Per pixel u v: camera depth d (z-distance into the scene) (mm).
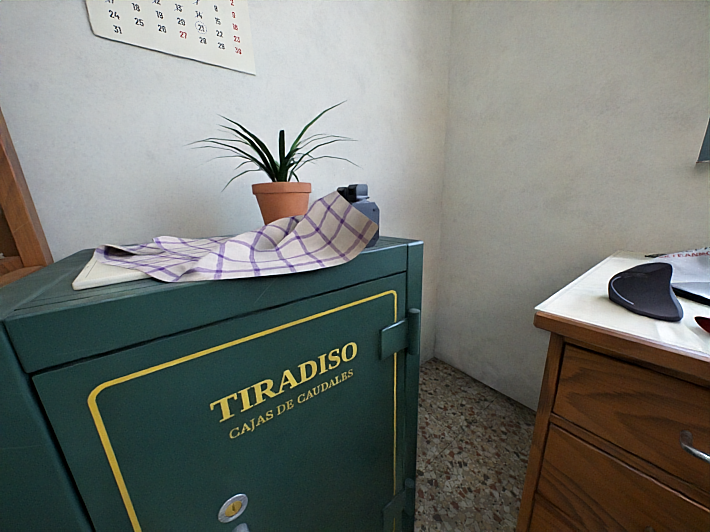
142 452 262
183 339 266
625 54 741
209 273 279
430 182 1231
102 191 569
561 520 460
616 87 766
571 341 398
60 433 222
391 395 502
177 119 624
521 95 959
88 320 220
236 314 294
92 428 235
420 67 1060
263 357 324
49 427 221
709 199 671
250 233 383
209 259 296
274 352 332
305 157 835
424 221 1258
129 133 578
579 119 843
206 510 315
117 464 251
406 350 506
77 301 221
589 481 412
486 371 1281
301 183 564
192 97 634
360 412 456
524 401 1155
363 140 958
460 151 1187
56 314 208
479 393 1239
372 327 434
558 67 862
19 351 199
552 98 889
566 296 463
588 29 791
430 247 1325
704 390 301
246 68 686
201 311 271
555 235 952
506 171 1046
